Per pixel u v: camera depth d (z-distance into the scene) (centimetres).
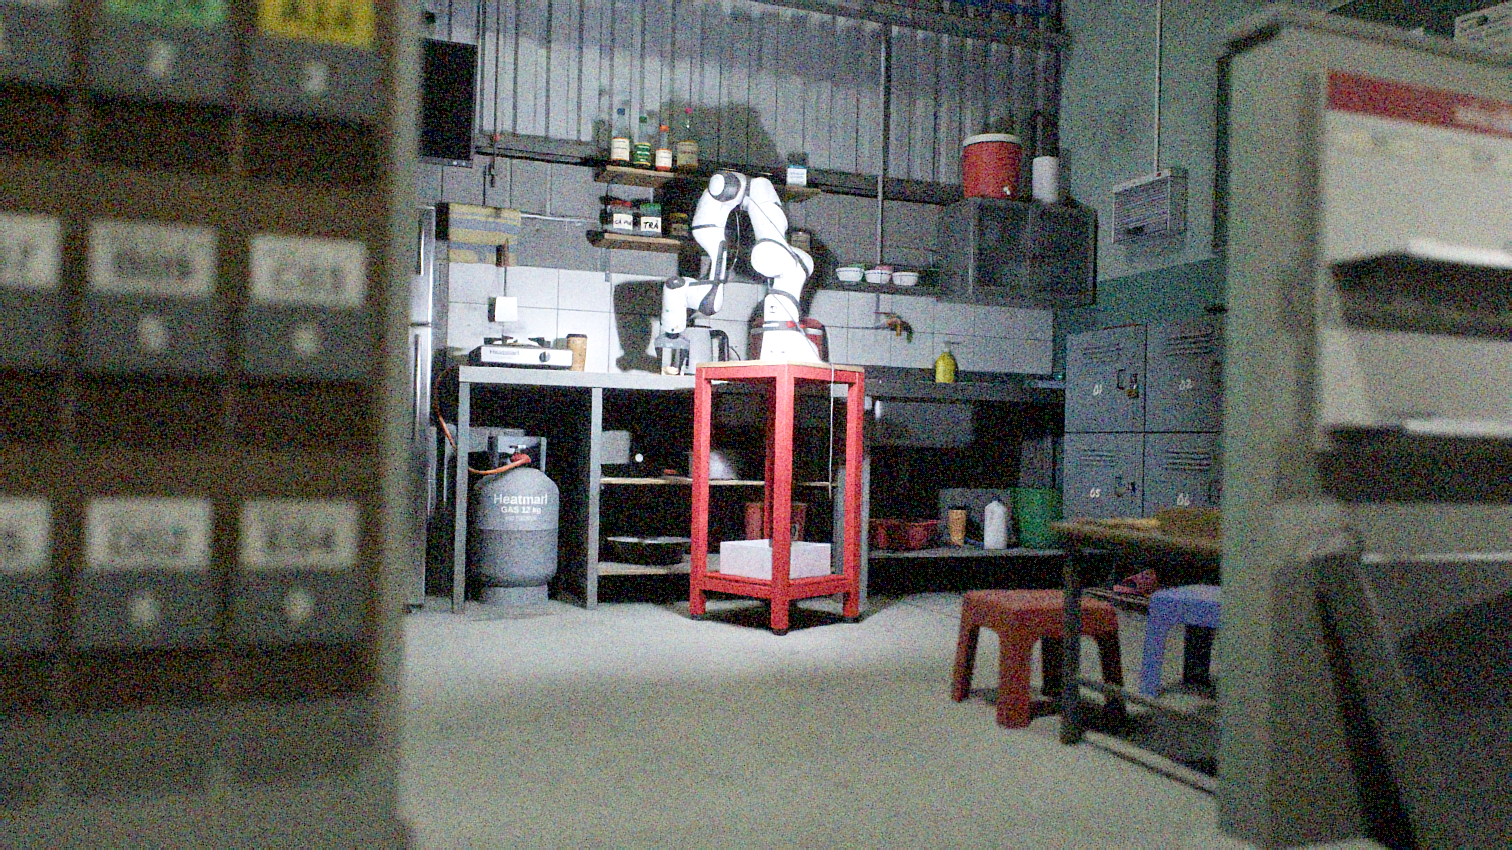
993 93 506.5
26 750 108.8
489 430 418.6
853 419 361.3
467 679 264.7
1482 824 161.6
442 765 195.1
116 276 109.1
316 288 116.2
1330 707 166.3
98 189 109.7
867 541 414.1
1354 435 165.3
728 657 299.7
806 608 393.0
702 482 358.7
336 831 118.5
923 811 176.7
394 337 120.6
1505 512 179.0
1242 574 167.8
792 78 471.6
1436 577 170.5
